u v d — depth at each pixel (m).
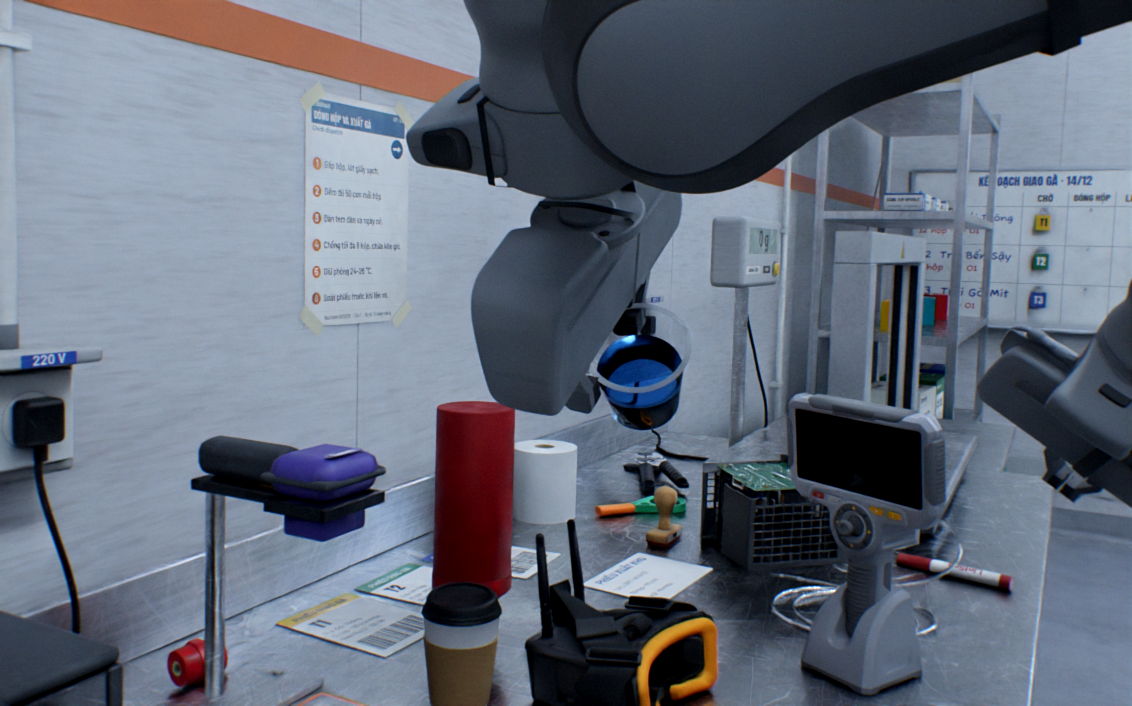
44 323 0.911
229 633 0.988
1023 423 0.851
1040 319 4.424
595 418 1.814
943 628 1.052
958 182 3.039
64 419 0.849
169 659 0.870
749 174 0.349
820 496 0.950
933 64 0.305
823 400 0.936
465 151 0.493
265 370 1.162
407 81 1.372
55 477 0.930
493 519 0.943
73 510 0.949
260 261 1.145
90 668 0.557
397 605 1.073
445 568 0.947
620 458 1.842
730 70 0.313
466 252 1.531
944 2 0.292
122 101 0.971
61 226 0.921
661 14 0.311
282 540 1.088
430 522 1.342
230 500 1.126
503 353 0.479
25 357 0.809
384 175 1.338
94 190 0.949
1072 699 2.789
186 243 1.049
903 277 2.794
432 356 1.465
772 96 0.318
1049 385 0.811
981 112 3.473
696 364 2.513
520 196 1.670
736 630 1.028
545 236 0.500
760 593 1.141
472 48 1.514
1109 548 4.244
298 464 0.743
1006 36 0.295
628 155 0.344
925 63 0.305
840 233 2.115
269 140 1.148
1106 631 3.303
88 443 0.959
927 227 3.984
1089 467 0.812
